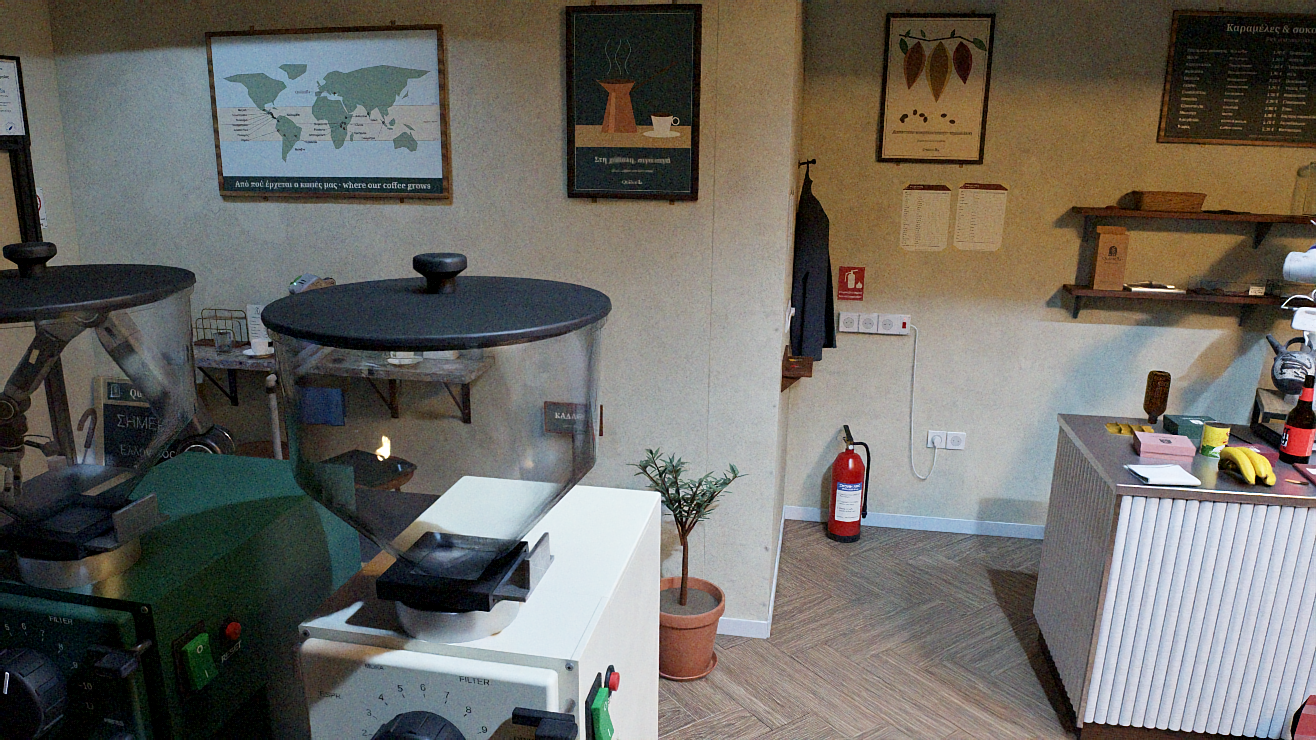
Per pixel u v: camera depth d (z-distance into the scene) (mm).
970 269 4016
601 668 637
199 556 701
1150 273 3873
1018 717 2913
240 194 3321
